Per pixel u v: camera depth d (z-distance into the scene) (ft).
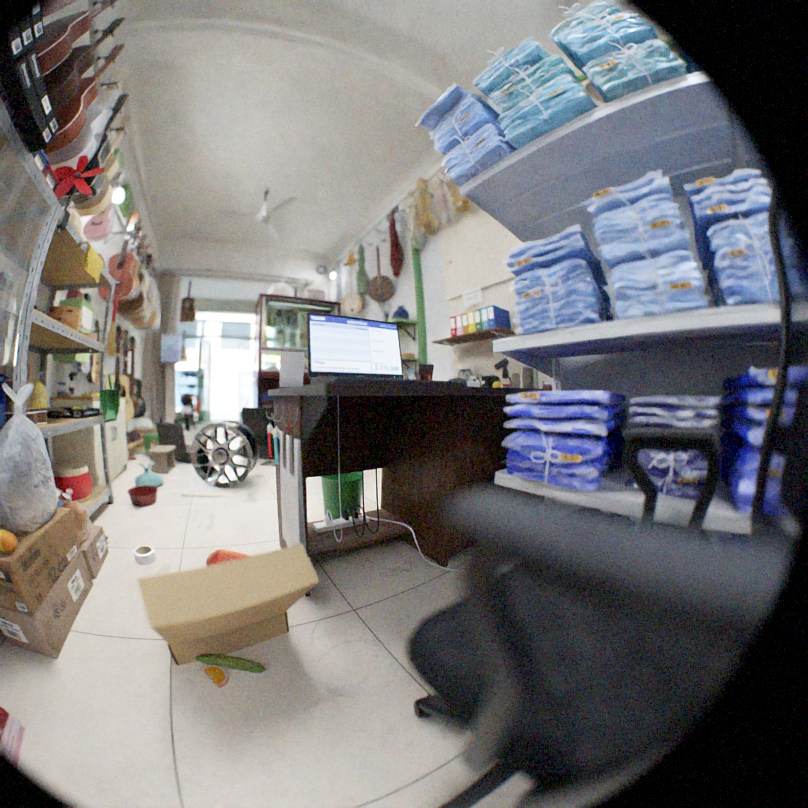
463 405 3.181
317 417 2.303
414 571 3.188
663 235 0.716
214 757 0.595
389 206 11.034
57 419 3.223
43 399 3.590
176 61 2.949
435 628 0.831
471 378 6.710
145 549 3.086
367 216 12.405
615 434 1.753
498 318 5.894
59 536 1.688
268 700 1.243
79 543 2.231
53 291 3.951
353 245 14.469
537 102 0.969
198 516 4.749
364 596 2.735
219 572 1.387
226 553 2.445
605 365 2.228
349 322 3.074
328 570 3.316
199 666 1.464
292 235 14.462
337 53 3.413
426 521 3.563
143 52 1.977
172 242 13.217
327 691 1.386
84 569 1.974
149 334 12.973
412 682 1.421
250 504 5.644
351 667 1.661
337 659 1.763
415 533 3.759
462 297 7.787
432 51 3.243
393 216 10.207
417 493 3.786
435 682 0.591
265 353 12.462
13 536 0.994
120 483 5.871
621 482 1.423
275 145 7.540
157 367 13.262
